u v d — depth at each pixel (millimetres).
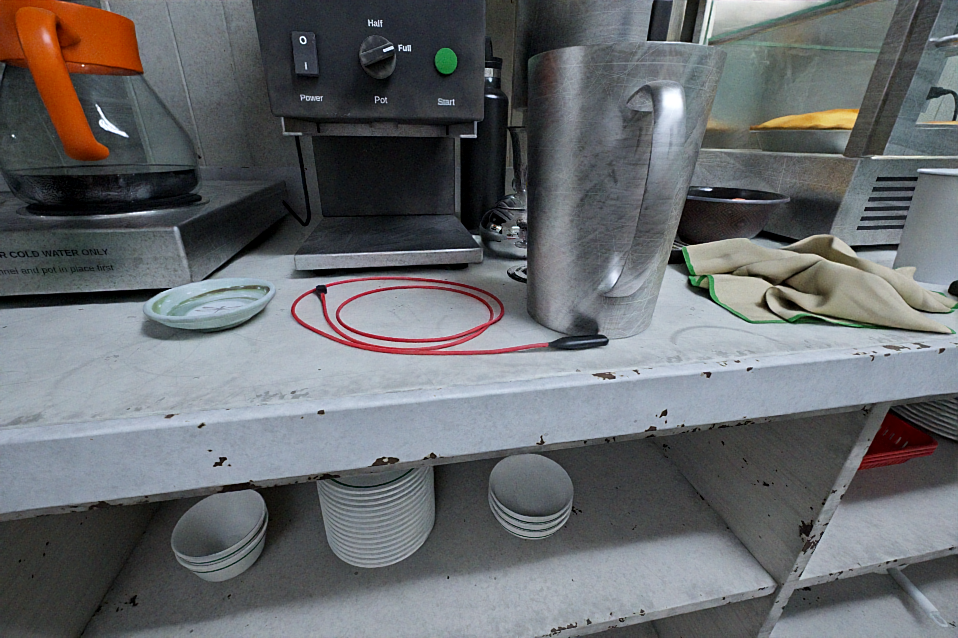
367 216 650
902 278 371
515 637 455
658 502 627
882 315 348
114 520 516
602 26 512
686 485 658
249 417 238
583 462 702
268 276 465
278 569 523
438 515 600
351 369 283
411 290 429
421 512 519
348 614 475
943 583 883
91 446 226
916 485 664
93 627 459
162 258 370
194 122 744
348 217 640
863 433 409
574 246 302
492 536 570
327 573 519
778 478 504
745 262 452
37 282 359
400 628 462
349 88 395
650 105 247
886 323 351
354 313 372
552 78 270
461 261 477
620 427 297
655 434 356
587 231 293
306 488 643
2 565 373
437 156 630
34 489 230
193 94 726
